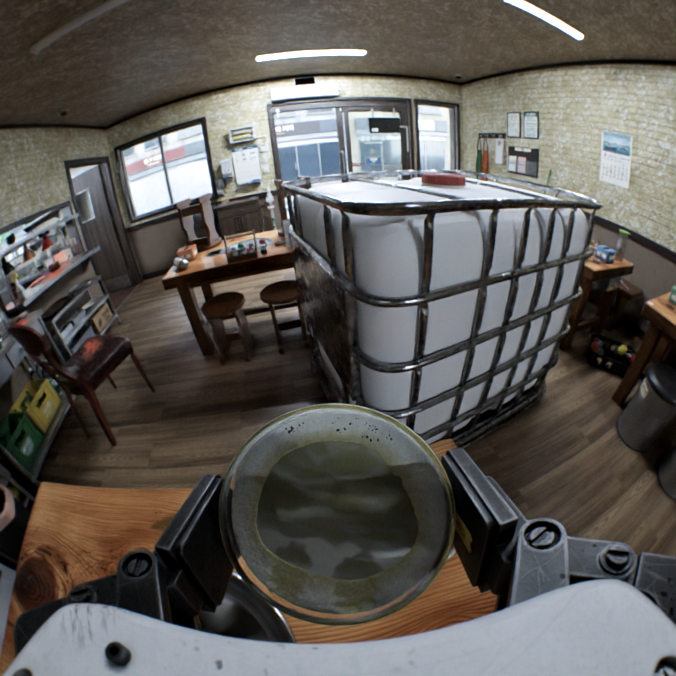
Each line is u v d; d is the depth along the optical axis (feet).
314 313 4.050
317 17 4.505
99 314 7.820
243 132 10.446
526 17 3.130
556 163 7.554
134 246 11.983
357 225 2.352
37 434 3.680
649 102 2.911
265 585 0.214
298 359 6.669
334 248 2.770
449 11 3.857
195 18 3.295
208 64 6.267
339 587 0.212
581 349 5.843
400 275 2.201
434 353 2.765
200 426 5.087
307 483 0.275
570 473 3.394
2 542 1.234
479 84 9.539
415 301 2.195
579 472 3.349
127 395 5.840
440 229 2.171
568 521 2.745
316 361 5.826
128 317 9.469
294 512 0.260
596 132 5.305
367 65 8.870
